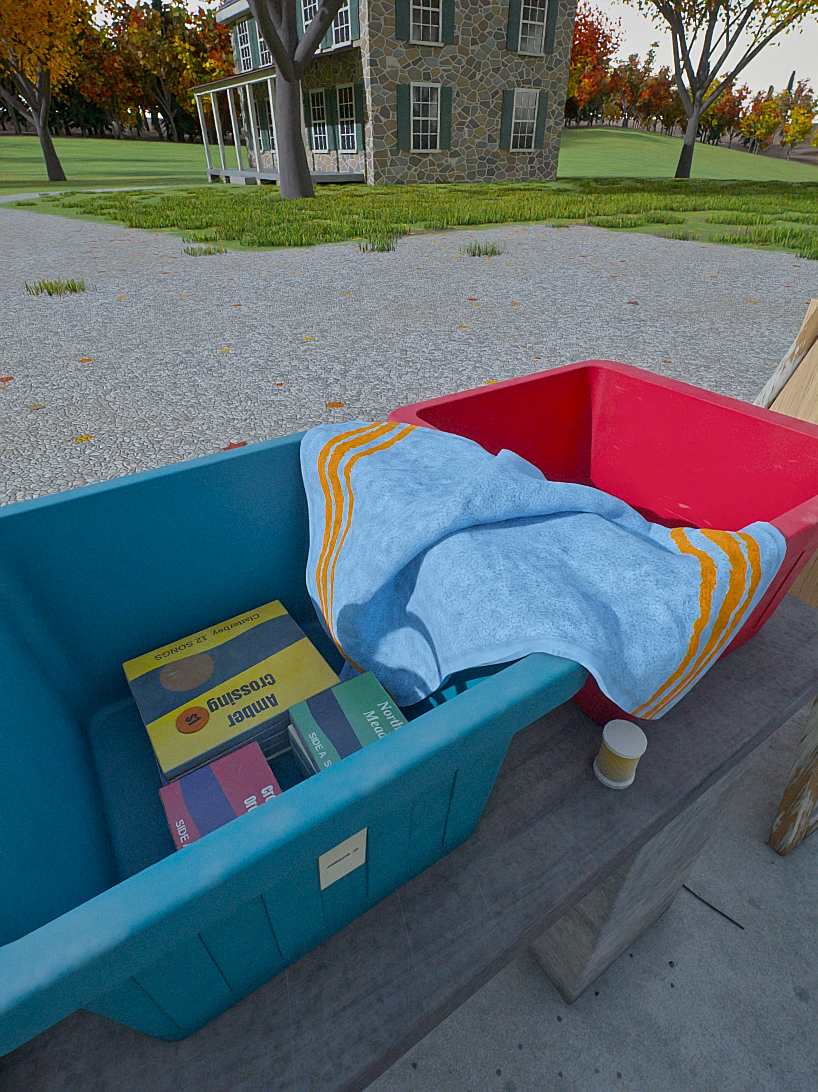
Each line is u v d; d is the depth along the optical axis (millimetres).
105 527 435
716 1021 654
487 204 10007
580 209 8657
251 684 452
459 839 388
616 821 416
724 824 845
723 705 502
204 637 496
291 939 311
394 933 357
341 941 354
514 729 273
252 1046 312
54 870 286
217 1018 323
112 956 185
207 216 8148
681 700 507
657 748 466
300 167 11054
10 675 356
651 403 622
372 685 431
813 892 767
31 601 426
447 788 319
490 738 263
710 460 582
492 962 347
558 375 642
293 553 540
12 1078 302
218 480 470
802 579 1147
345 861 293
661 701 334
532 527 376
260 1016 323
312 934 325
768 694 512
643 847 454
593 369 665
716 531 357
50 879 276
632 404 642
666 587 325
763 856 806
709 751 464
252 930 277
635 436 648
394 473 428
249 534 506
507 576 328
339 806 220
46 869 277
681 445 604
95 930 184
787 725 989
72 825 339
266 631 502
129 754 459
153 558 466
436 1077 616
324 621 499
